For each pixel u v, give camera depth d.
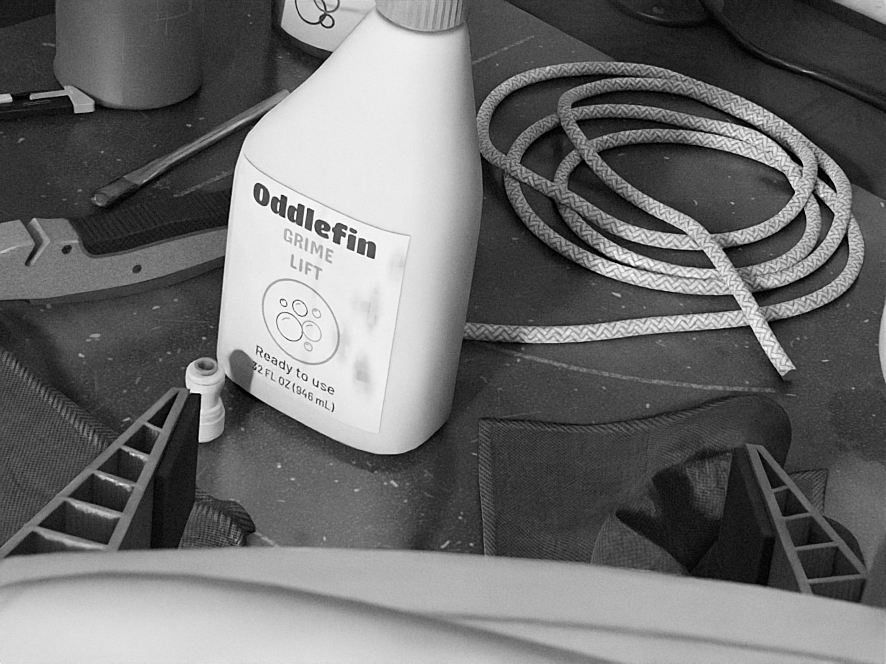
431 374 0.692
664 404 0.768
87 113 0.901
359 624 0.069
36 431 0.683
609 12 1.105
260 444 0.706
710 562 0.630
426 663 0.068
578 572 0.085
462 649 0.068
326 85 0.641
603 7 1.109
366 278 0.659
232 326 0.714
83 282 0.756
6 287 0.735
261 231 0.678
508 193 0.888
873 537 0.716
